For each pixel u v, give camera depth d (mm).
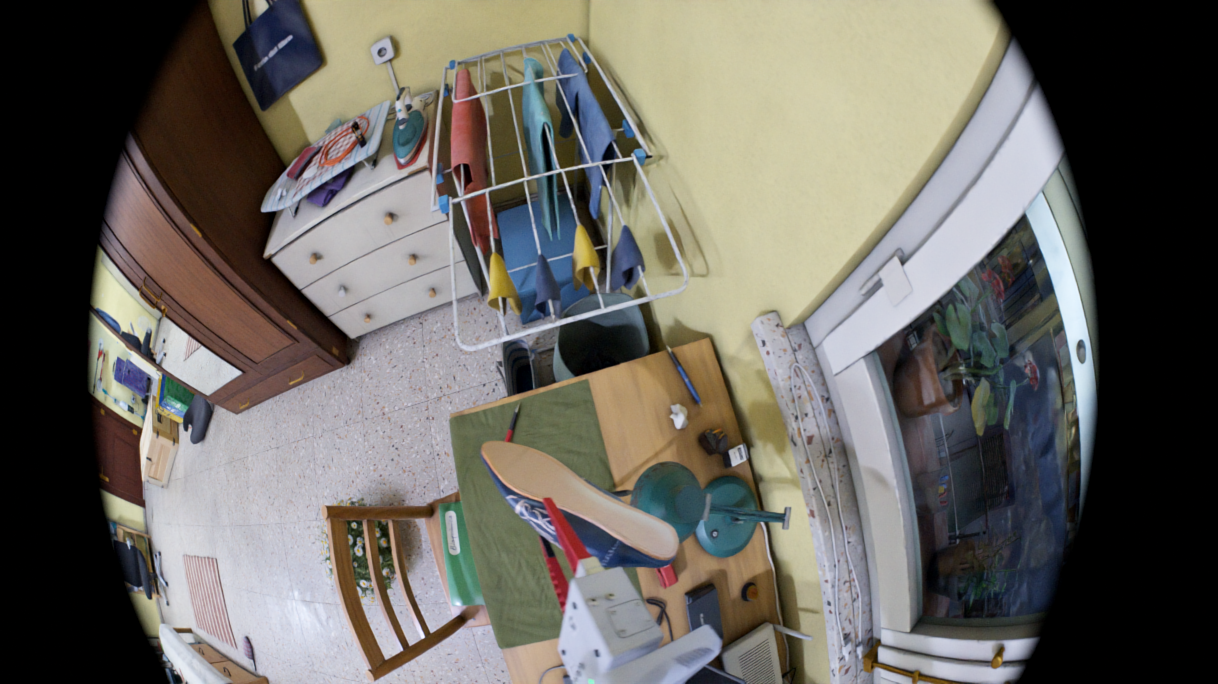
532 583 574
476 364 1489
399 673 995
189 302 496
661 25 542
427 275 1294
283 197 695
